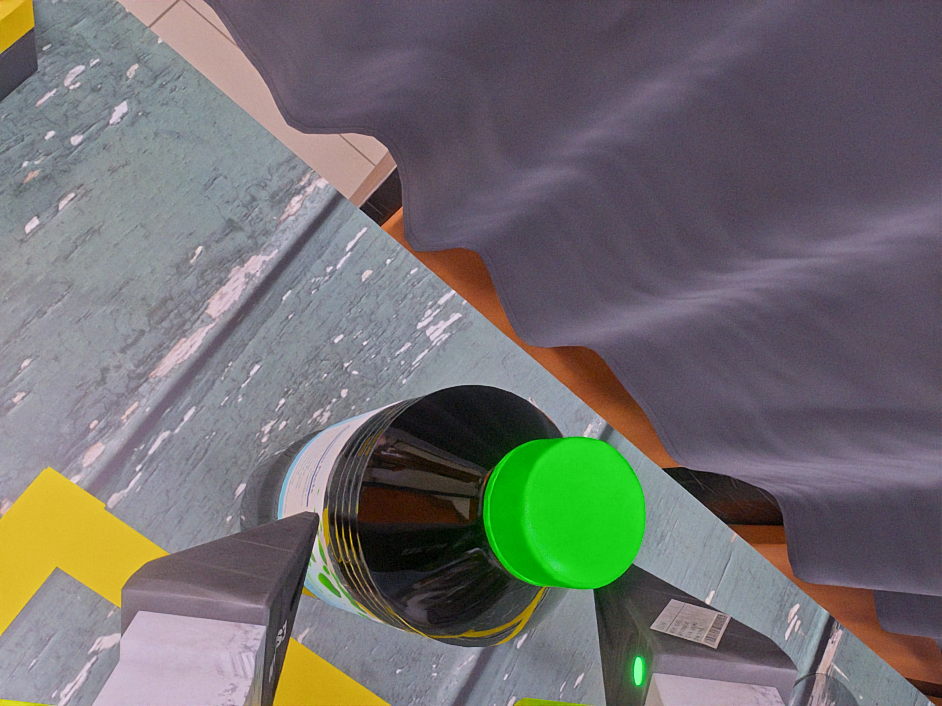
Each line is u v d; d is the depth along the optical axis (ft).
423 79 1.068
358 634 1.090
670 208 0.911
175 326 1.061
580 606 1.245
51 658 0.933
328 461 0.704
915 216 0.739
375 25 0.922
